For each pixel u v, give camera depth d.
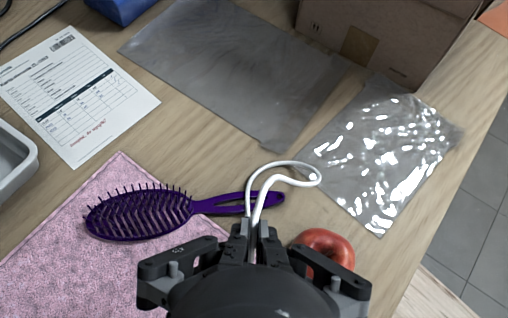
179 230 0.460
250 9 0.652
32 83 0.549
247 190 0.480
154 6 0.639
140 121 0.532
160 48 0.597
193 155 0.513
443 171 0.530
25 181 0.473
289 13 0.654
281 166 0.515
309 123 0.551
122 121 0.530
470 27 0.670
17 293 0.415
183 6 0.644
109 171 0.489
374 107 0.573
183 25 0.624
